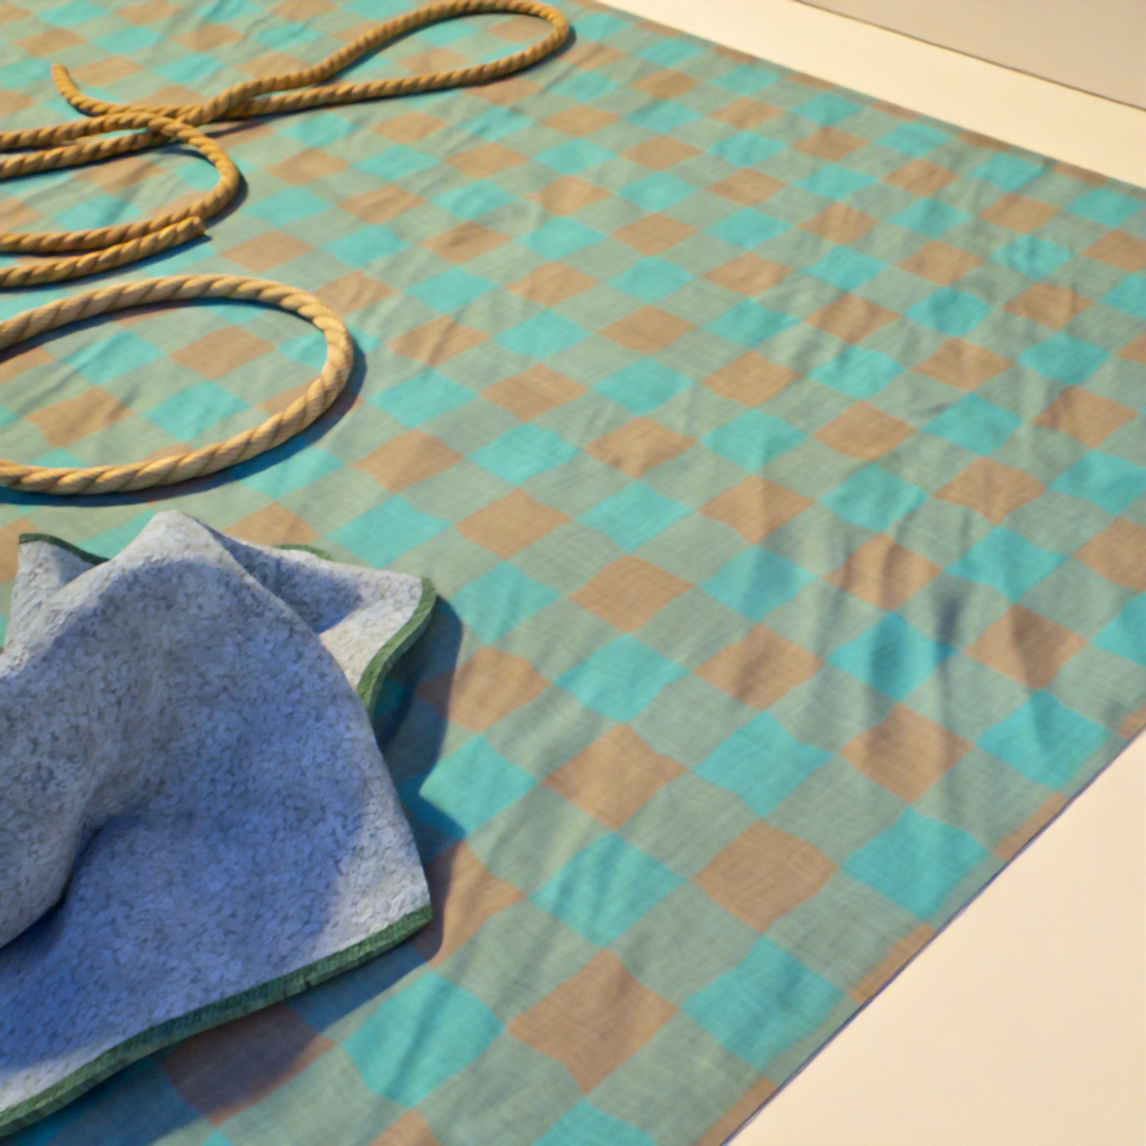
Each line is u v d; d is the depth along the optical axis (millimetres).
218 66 846
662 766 456
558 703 477
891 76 840
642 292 666
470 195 734
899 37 881
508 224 712
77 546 536
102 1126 371
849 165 757
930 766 455
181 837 419
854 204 726
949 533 539
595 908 417
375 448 579
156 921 394
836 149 771
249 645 429
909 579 520
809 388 609
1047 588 516
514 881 424
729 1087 376
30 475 552
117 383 612
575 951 406
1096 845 433
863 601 512
